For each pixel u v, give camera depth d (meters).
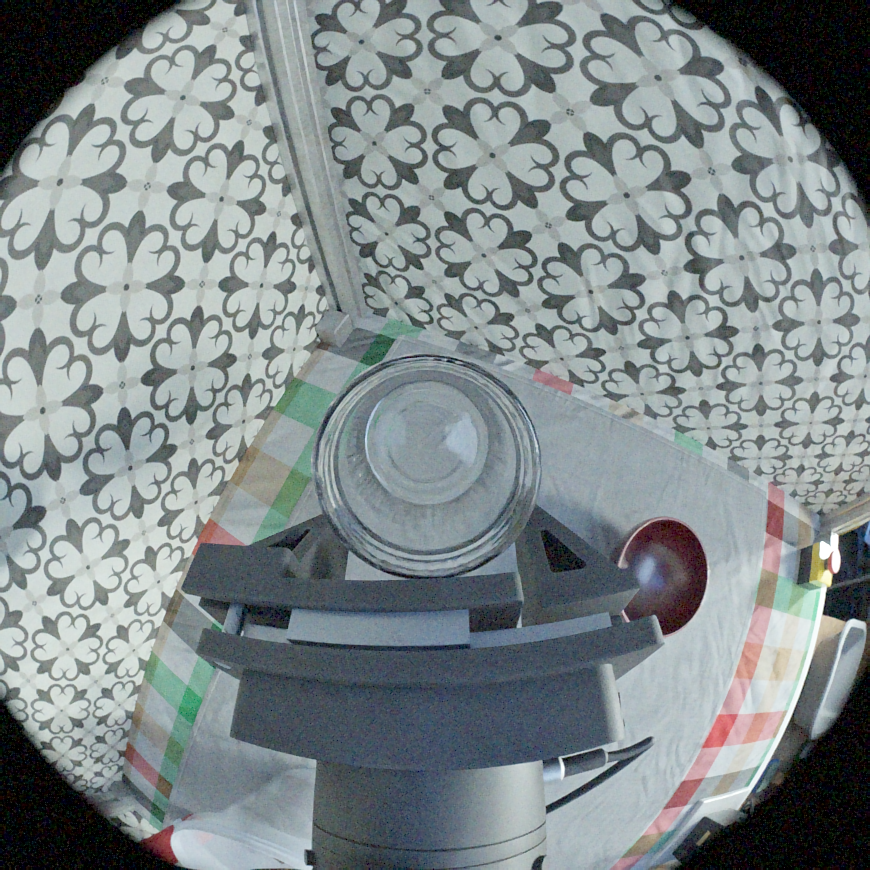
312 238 0.363
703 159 0.136
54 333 0.135
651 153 0.161
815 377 0.199
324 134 0.251
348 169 0.296
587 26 0.084
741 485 0.374
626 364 0.375
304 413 0.451
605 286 0.301
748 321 0.225
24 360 0.114
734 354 0.266
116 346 0.200
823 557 0.251
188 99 0.127
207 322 0.291
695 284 0.237
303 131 0.227
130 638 0.268
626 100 0.131
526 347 0.440
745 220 0.152
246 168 0.233
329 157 0.279
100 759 0.146
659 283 0.262
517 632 0.067
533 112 0.179
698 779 0.181
